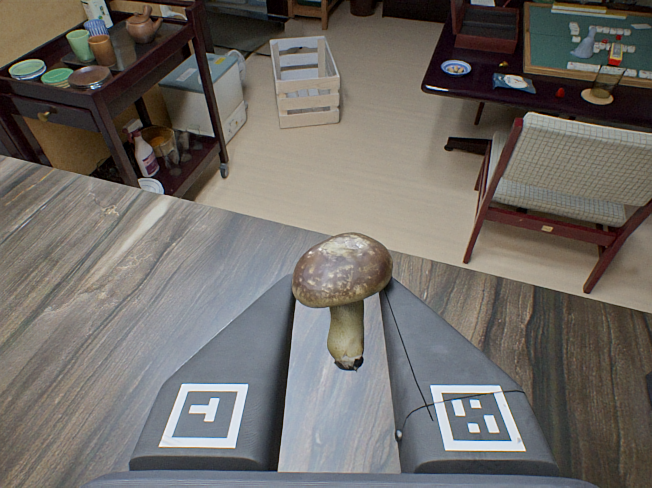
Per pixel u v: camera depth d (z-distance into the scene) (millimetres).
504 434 99
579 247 1678
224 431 102
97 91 1163
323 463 394
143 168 1718
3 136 1365
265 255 566
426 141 2176
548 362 457
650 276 1576
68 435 415
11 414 430
